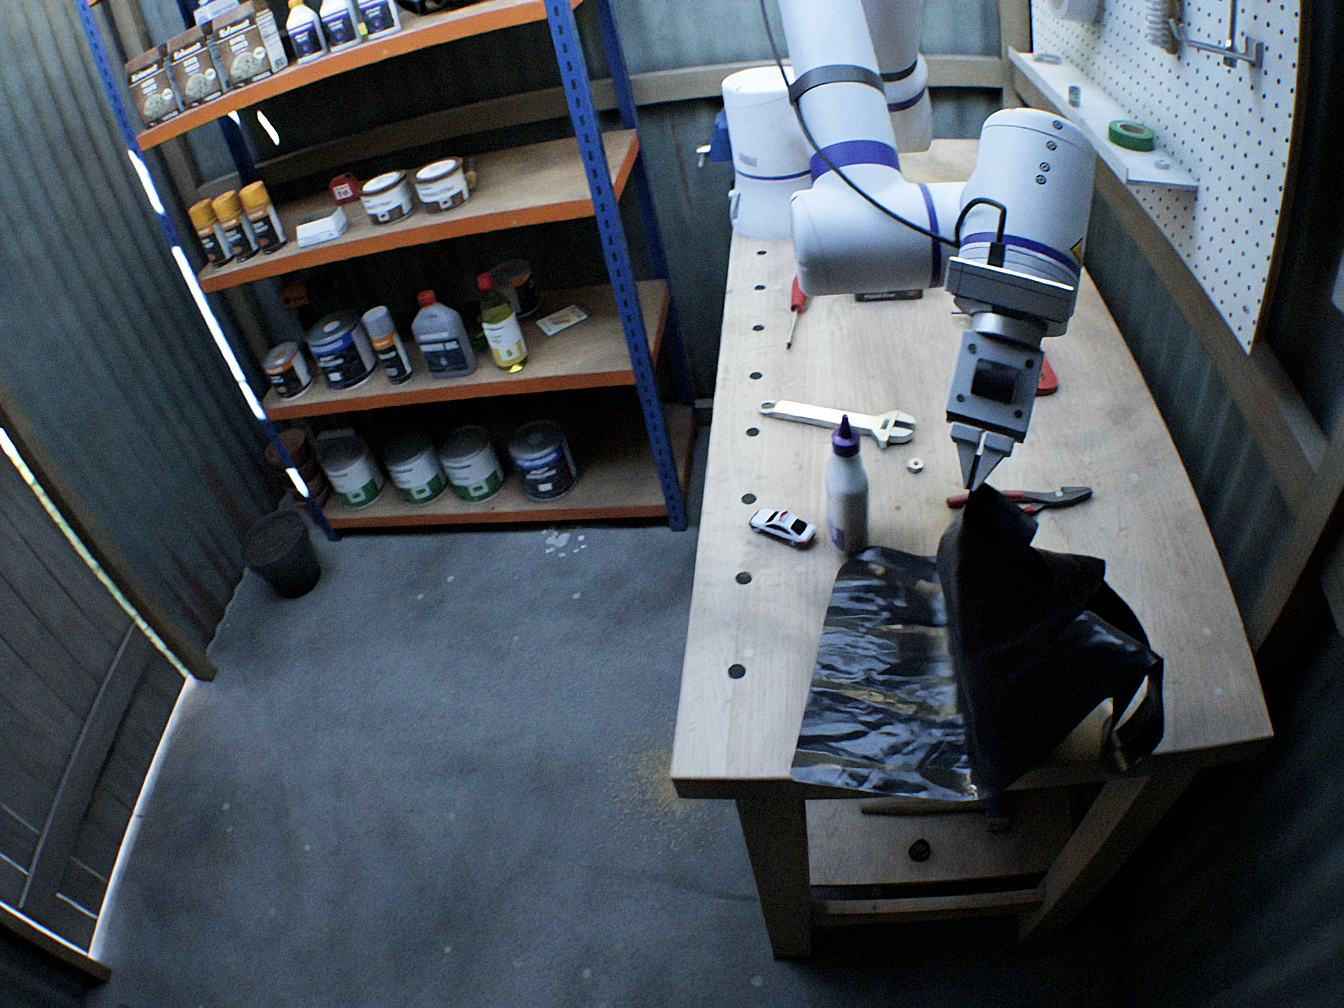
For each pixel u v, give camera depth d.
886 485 0.964
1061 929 1.216
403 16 1.513
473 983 1.423
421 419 2.642
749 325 1.240
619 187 1.601
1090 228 1.400
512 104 1.785
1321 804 0.618
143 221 1.852
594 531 2.243
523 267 2.031
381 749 1.856
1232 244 0.663
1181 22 0.637
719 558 0.930
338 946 1.501
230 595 2.298
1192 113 0.683
